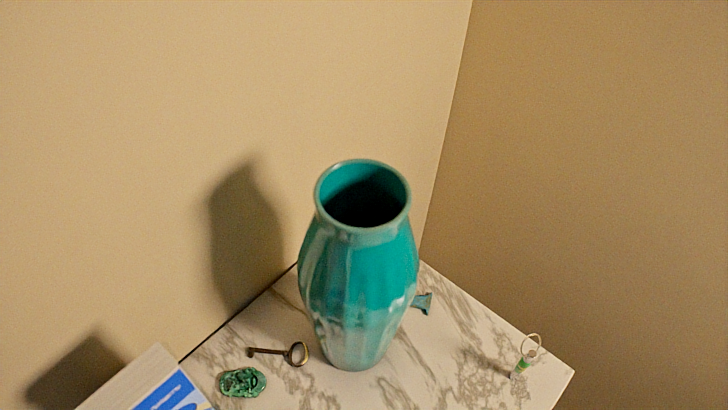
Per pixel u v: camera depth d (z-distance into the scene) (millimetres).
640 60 537
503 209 879
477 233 972
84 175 328
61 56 263
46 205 311
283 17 405
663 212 633
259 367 576
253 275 612
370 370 581
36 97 263
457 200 956
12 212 288
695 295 659
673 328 728
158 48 323
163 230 433
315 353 592
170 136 379
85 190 336
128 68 311
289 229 621
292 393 557
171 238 448
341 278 399
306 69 470
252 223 546
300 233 650
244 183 494
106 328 434
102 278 397
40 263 330
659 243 666
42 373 384
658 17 486
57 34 252
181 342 559
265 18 389
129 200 379
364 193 444
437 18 615
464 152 865
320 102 521
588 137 662
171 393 371
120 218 381
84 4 256
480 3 658
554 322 958
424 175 906
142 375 349
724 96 474
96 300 404
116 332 450
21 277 319
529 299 975
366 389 565
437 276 674
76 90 286
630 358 849
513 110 733
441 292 657
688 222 608
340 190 428
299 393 557
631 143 615
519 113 728
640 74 548
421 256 1171
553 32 605
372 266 390
